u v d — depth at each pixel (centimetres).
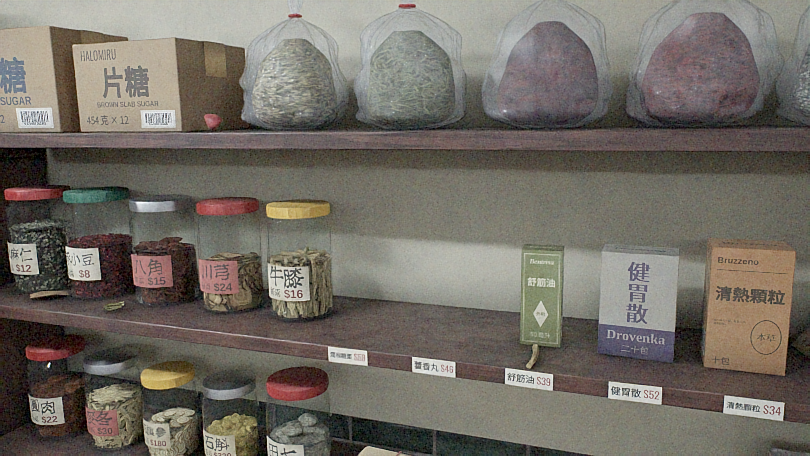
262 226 110.0
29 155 120.9
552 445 98.4
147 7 110.5
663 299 75.1
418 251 100.7
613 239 90.1
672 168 85.9
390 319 93.7
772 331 71.4
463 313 96.0
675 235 87.2
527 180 92.9
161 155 114.8
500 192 94.6
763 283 70.9
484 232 96.4
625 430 94.1
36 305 103.5
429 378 103.8
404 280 102.4
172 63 87.7
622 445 94.6
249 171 109.0
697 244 86.4
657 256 74.6
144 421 107.2
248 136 82.3
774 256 70.1
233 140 83.2
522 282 81.4
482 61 92.2
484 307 98.5
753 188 82.9
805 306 83.1
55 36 95.8
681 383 70.3
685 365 75.3
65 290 112.2
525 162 92.5
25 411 122.5
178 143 86.3
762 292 71.1
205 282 97.0
